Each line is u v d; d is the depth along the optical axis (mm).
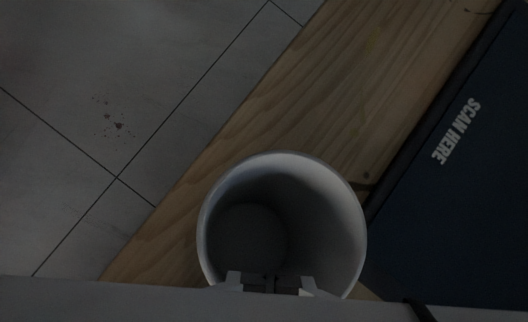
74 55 1194
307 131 357
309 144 356
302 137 355
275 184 286
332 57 370
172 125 1210
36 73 1170
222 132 345
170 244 326
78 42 1201
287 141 353
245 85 1262
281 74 360
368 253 336
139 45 1228
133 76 1212
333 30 374
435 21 392
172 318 120
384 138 367
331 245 268
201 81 1242
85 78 1189
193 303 129
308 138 356
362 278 335
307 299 138
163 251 324
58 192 1135
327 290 245
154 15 1248
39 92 1164
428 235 347
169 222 328
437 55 388
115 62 1209
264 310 128
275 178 275
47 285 134
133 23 1234
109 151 1172
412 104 376
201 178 337
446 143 361
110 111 1188
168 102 1218
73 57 1192
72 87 1180
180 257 326
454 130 364
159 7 1254
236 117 349
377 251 338
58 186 1137
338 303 137
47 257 1108
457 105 368
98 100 1187
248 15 1296
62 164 1147
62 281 138
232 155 344
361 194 357
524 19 392
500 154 368
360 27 379
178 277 324
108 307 123
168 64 1234
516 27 390
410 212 347
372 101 371
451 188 356
